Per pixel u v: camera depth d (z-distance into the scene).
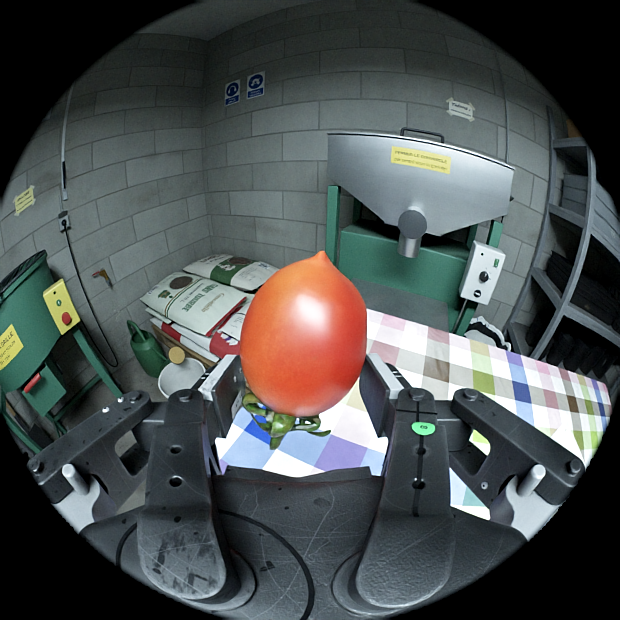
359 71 0.750
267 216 1.534
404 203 0.680
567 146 0.264
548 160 0.484
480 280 0.625
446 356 0.474
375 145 0.616
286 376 0.075
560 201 0.551
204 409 0.060
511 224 0.820
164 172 1.258
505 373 0.405
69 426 0.770
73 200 0.711
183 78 0.914
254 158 1.330
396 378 0.078
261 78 0.956
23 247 0.450
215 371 0.085
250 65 0.906
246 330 0.086
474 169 0.497
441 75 0.564
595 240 0.429
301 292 0.079
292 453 0.308
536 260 0.773
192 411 0.056
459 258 0.738
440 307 0.816
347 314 0.080
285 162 1.262
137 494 0.625
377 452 0.304
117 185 0.968
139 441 0.053
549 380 0.348
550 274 0.680
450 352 0.484
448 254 0.760
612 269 0.366
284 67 0.865
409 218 0.595
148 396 0.059
